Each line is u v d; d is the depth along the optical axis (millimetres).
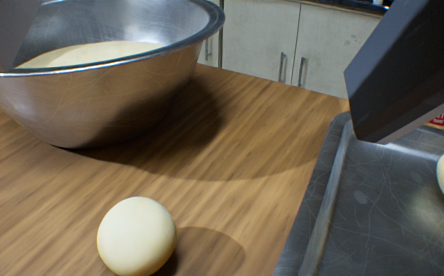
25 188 267
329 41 1453
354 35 1388
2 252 214
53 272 205
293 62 1583
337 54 1464
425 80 56
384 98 67
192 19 369
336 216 251
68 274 205
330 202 257
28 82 227
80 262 213
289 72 1617
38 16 378
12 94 239
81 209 252
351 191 273
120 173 288
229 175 289
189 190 274
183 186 277
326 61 1504
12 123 348
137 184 277
